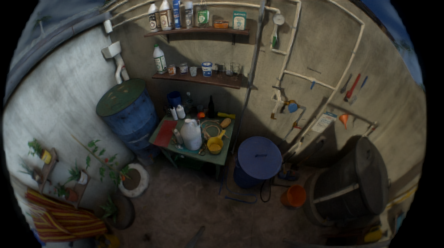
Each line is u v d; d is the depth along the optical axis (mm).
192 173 1648
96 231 594
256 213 1268
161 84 1229
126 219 999
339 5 241
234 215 1270
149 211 1242
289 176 1367
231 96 1110
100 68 896
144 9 624
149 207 1279
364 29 235
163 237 1033
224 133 1110
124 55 1020
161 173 1623
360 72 465
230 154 1850
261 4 454
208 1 552
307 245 566
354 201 493
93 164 977
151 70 1112
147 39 846
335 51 495
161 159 1771
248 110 1175
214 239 1065
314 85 755
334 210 725
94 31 628
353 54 404
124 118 898
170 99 1108
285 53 650
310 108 916
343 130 912
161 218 1203
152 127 1239
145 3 559
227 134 1103
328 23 391
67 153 625
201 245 1007
